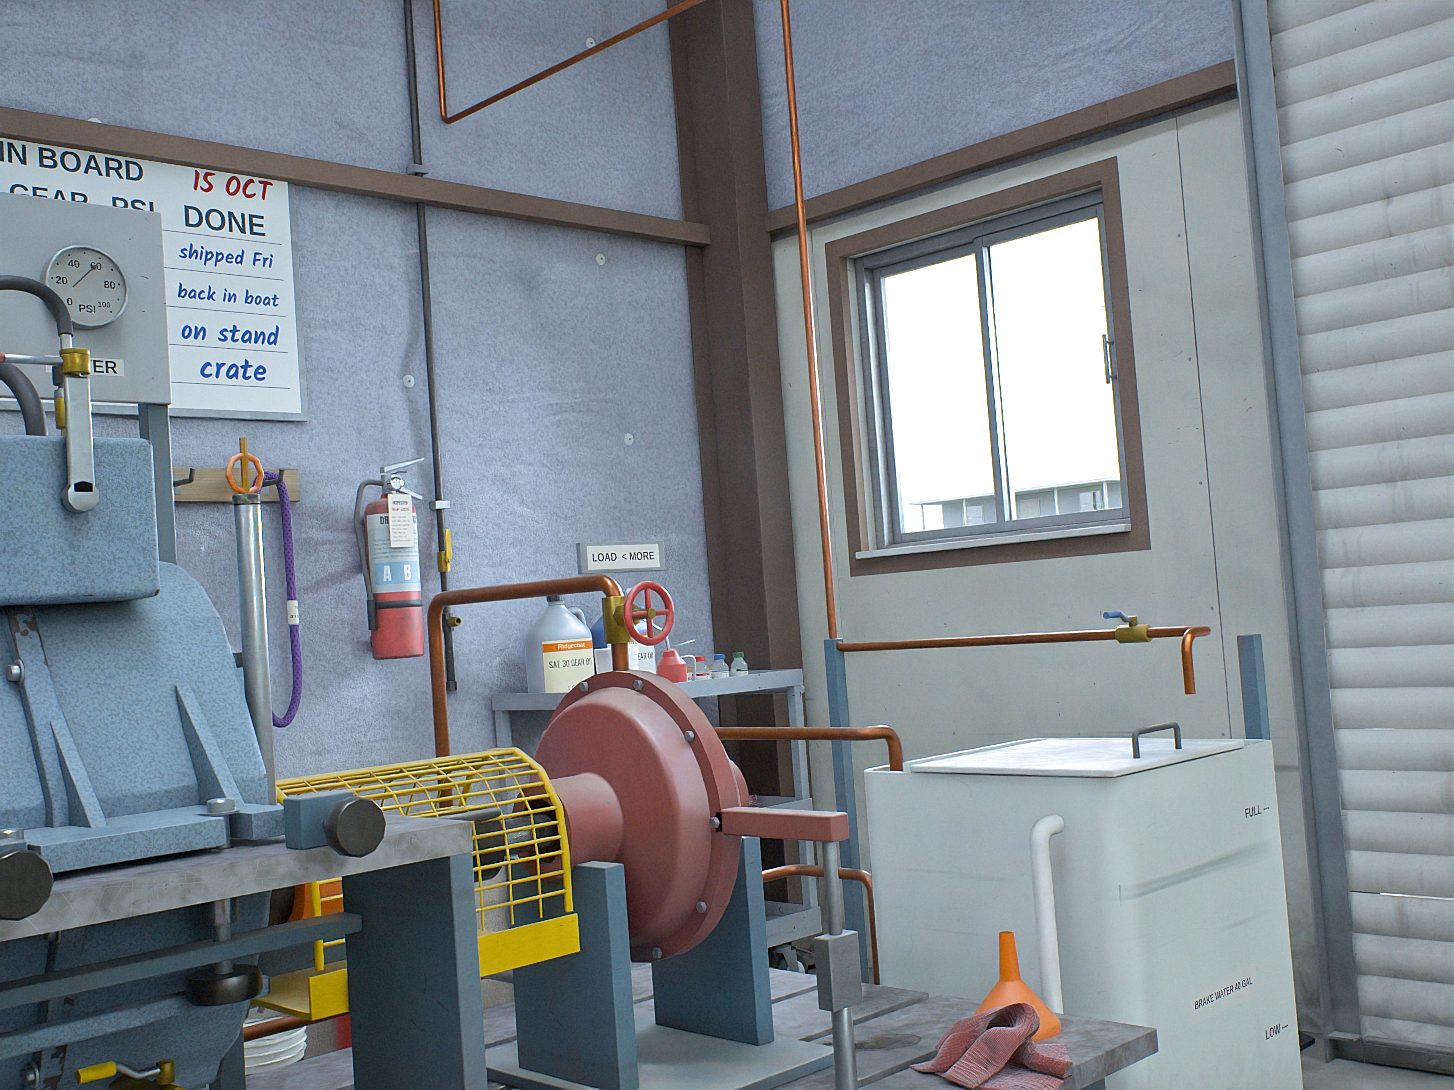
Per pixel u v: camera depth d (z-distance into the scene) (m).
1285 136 3.564
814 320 4.683
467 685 4.143
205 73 3.771
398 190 4.064
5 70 3.442
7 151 3.406
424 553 4.091
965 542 4.258
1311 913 3.604
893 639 4.485
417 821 1.377
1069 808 2.216
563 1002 1.892
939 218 4.338
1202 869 2.309
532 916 1.934
